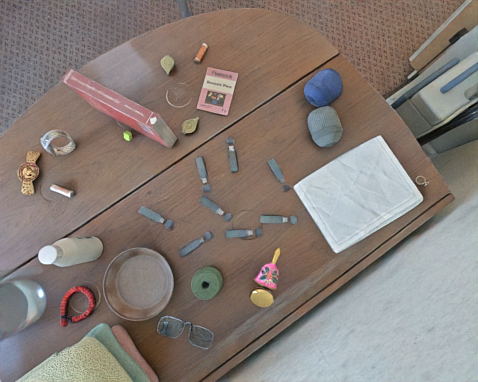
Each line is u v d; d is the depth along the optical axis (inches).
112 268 22.54
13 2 58.88
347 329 18.90
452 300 15.03
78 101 25.30
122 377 17.98
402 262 22.52
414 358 13.17
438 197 24.23
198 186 24.22
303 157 24.65
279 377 18.90
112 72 25.73
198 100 25.35
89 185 24.17
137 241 23.51
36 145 24.67
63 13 58.65
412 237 25.66
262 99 25.39
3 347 22.26
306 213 23.95
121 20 58.54
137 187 24.25
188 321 22.63
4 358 22.15
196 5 59.17
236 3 59.30
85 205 23.91
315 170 24.49
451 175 34.94
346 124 25.11
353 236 23.41
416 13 59.24
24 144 24.68
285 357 20.80
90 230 23.61
